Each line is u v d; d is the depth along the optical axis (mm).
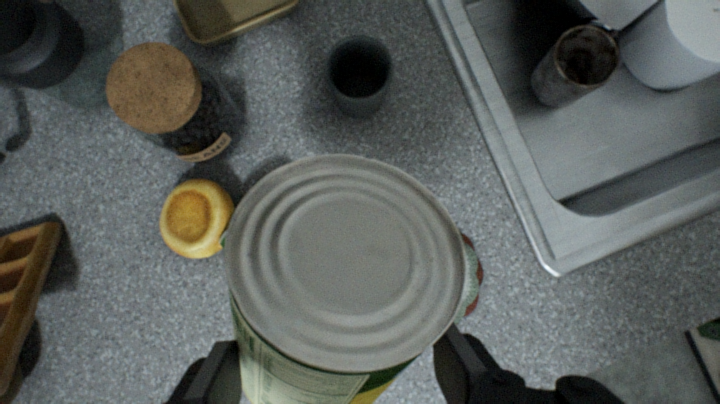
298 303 121
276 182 144
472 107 434
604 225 419
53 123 437
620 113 610
